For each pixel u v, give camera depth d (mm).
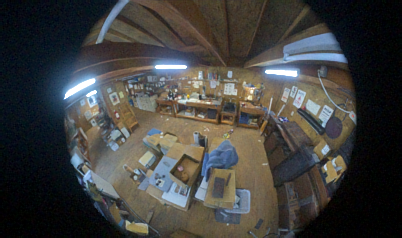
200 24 245
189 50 931
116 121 1707
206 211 839
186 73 2826
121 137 1766
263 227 420
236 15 731
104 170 820
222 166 602
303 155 683
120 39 800
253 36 1111
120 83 1654
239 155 1884
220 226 595
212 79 2538
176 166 772
